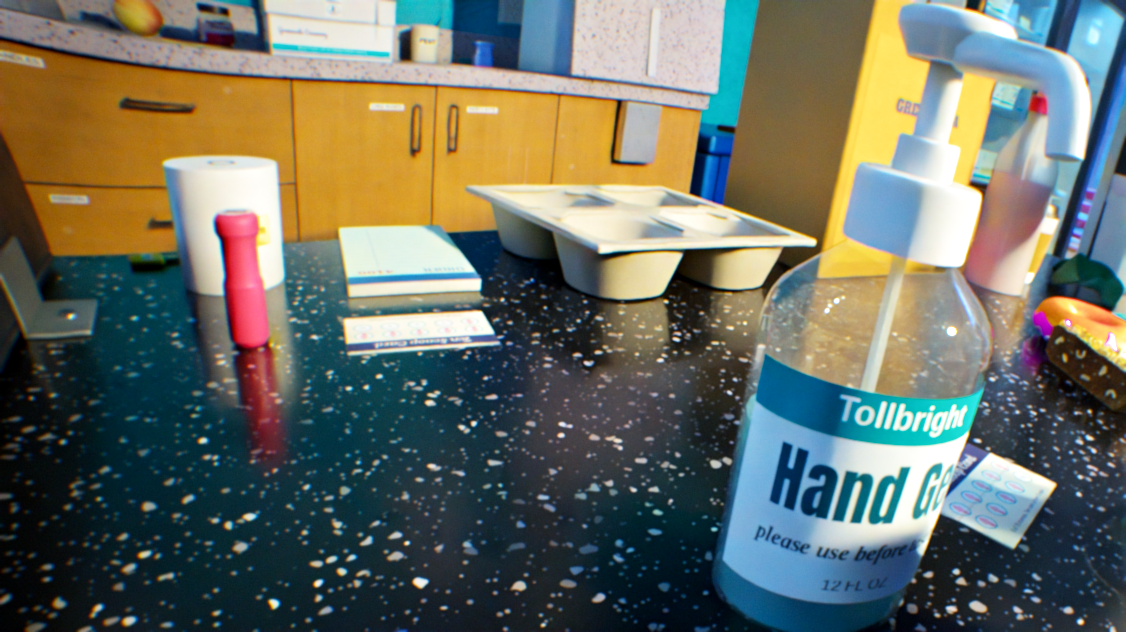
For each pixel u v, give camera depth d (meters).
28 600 0.169
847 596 0.213
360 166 1.380
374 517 0.237
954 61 0.152
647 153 1.784
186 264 0.379
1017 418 0.437
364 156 1.375
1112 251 1.011
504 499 0.263
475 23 1.874
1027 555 0.295
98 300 0.354
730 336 0.467
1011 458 0.381
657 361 0.407
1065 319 0.592
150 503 0.215
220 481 0.235
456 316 0.414
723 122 2.637
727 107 2.610
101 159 1.067
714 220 0.610
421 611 0.204
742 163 0.686
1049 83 0.123
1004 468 0.365
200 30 1.296
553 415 0.328
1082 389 0.523
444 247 0.516
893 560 0.212
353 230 0.528
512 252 0.554
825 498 0.194
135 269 0.407
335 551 0.218
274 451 0.259
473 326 0.404
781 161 0.649
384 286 0.427
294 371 0.320
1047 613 0.261
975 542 0.297
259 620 0.184
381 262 0.462
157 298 0.371
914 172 0.170
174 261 0.432
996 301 0.736
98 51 0.989
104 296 0.360
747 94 0.658
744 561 0.214
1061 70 0.121
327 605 0.196
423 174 1.483
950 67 0.159
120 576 0.184
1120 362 0.499
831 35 0.569
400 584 0.212
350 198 1.401
